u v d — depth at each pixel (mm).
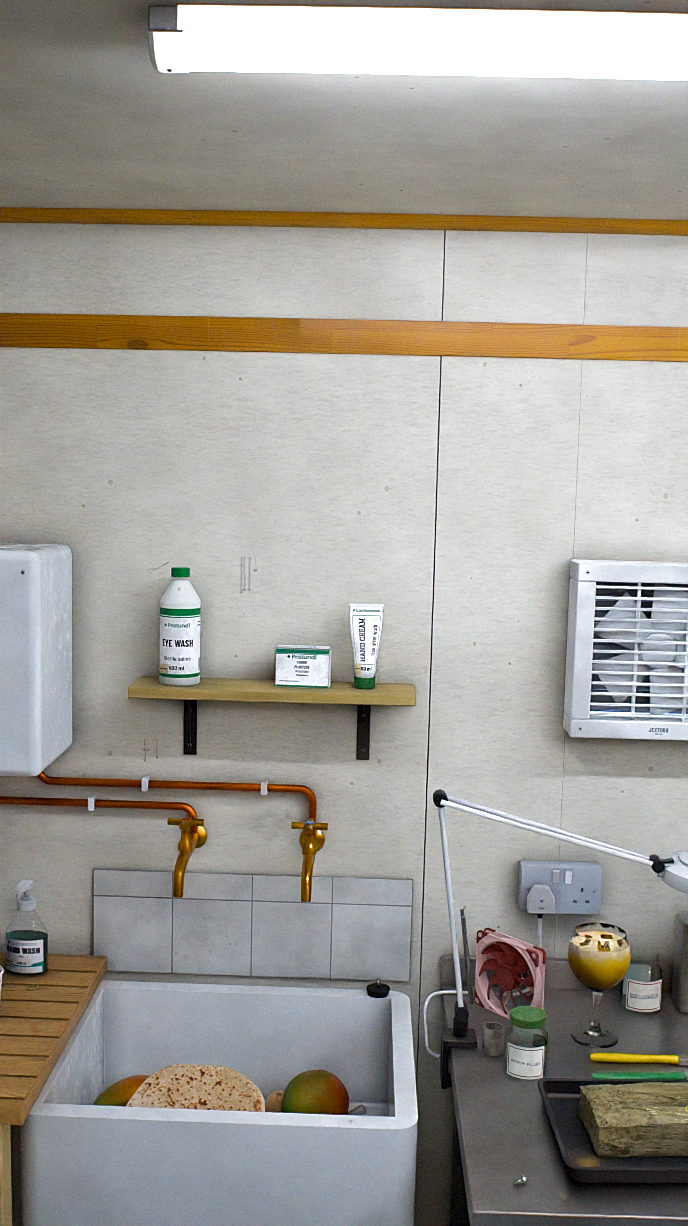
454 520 2146
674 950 2168
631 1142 1655
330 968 2240
